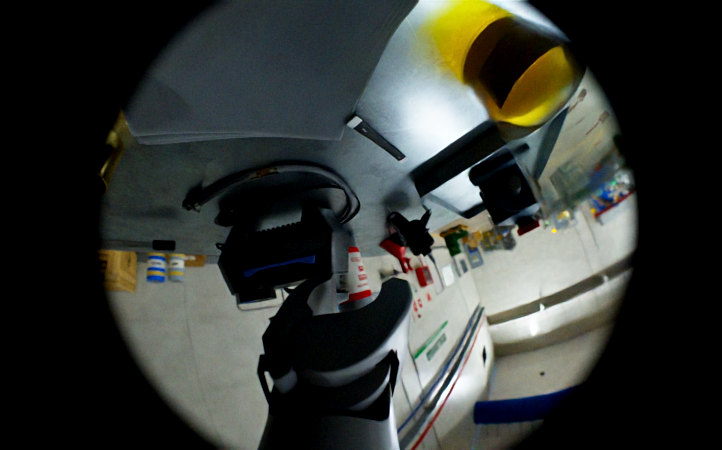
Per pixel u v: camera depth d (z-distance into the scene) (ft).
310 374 0.204
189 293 5.798
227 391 4.822
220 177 0.522
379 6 0.204
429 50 0.338
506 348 30.613
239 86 0.286
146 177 0.355
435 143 0.713
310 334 0.273
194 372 4.326
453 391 15.122
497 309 34.118
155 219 0.528
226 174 0.523
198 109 0.280
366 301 1.256
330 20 0.220
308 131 0.474
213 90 0.264
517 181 0.809
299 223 0.857
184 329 4.943
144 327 3.651
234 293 0.689
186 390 3.652
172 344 4.253
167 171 0.388
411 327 15.559
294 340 0.256
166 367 3.578
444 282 25.347
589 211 22.017
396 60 0.357
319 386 0.208
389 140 0.636
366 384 0.216
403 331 0.332
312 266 0.756
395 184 0.953
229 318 6.668
